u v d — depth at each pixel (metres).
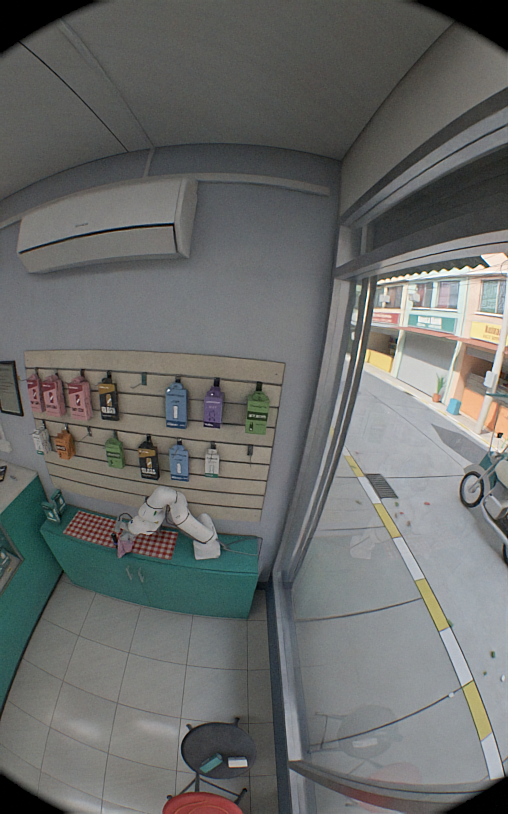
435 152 0.215
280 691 0.767
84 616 1.135
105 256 0.735
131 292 0.901
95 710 0.517
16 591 0.801
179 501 1.027
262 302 0.945
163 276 0.886
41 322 0.906
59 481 1.246
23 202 0.614
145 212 0.619
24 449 1.179
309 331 0.992
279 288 0.924
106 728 0.427
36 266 0.692
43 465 1.224
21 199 0.601
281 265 0.888
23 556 0.967
